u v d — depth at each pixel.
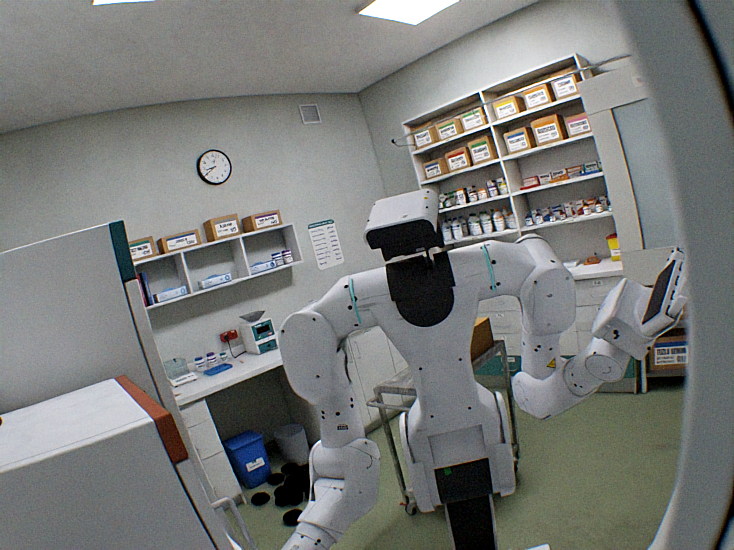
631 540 1.295
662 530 0.544
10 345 0.917
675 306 0.363
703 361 0.054
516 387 0.875
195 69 2.825
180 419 1.213
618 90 1.477
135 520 0.585
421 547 1.865
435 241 0.763
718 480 0.050
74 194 2.742
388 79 4.178
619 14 0.052
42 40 1.619
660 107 0.053
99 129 2.882
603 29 2.434
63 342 1.024
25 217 2.484
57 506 0.503
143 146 3.109
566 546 1.481
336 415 0.811
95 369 1.073
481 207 3.747
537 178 3.189
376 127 4.480
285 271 3.795
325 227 4.099
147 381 1.167
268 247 3.719
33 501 0.477
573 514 1.686
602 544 1.375
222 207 3.495
